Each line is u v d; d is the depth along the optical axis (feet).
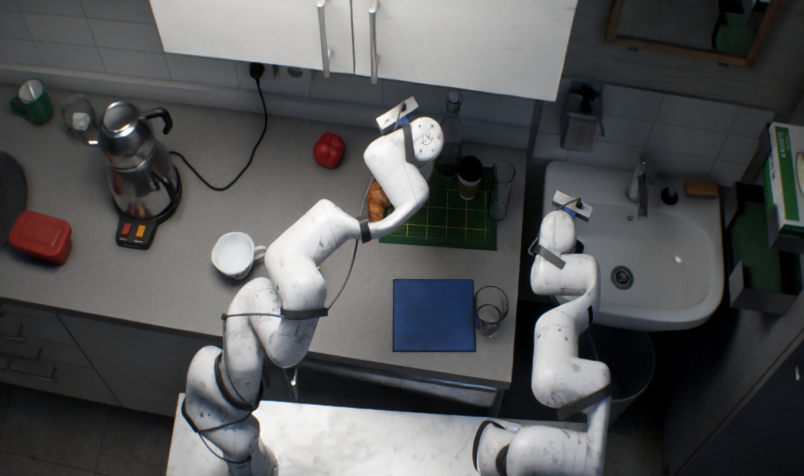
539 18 4.594
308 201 6.929
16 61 7.341
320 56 5.124
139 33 6.817
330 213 4.983
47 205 6.901
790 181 5.393
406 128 5.045
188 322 6.416
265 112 7.152
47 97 7.179
